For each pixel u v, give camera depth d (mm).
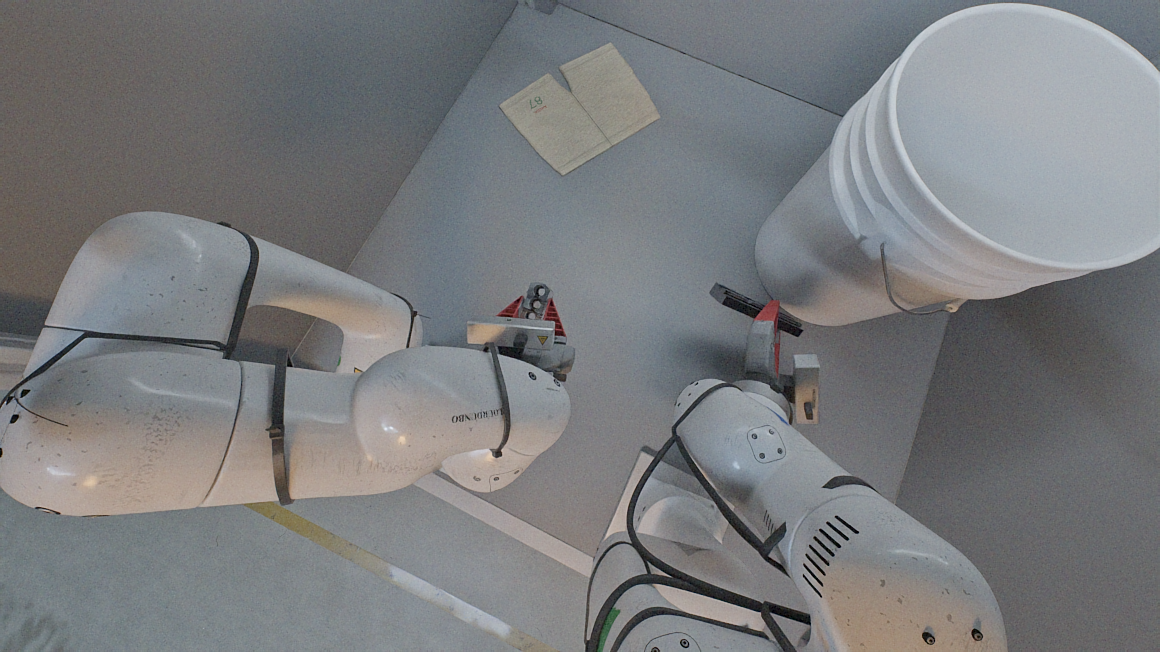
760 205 772
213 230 266
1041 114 487
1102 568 396
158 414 177
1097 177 454
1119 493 409
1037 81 471
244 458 199
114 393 170
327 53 525
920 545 188
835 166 479
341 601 1289
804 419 477
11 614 1276
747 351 484
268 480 210
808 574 216
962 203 606
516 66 836
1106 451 434
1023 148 517
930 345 715
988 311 654
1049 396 511
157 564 1309
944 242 396
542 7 854
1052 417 497
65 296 223
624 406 690
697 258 748
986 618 172
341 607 1286
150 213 249
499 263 744
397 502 1353
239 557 1315
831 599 197
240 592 1293
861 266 503
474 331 408
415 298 729
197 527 1333
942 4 588
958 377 652
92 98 348
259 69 459
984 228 576
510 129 804
